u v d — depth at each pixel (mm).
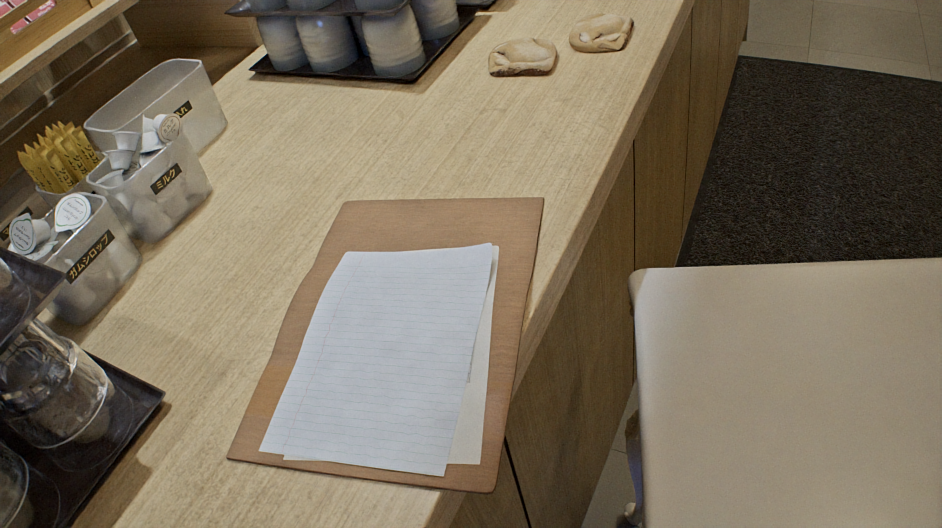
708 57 1394
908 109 1865
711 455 540
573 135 673
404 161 697
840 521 472
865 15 2330
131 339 583
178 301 608
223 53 1031
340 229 627
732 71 1978
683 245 1652
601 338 906
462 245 576
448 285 538
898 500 471
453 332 502
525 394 638
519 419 637
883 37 2195
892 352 567
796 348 595
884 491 479
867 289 624
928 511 457
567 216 586
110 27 1151
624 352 1102
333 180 699
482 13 934
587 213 599
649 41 787
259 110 853
